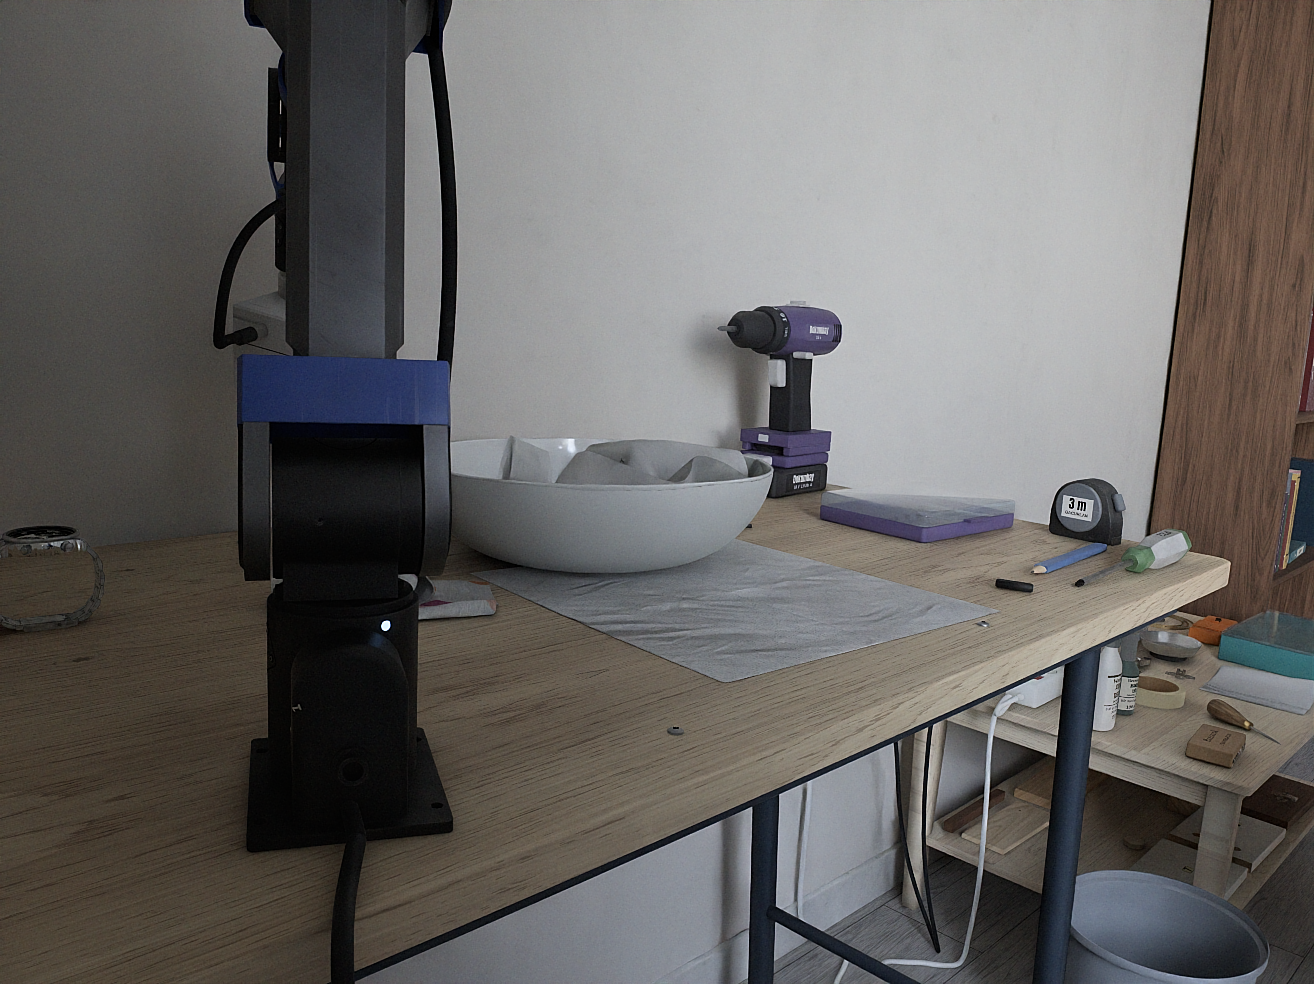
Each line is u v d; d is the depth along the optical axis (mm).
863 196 1560
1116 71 2094
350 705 417
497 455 1022
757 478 838
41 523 849
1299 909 1912
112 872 387
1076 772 1077
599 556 798
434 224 1063
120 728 514
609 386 1264
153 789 454
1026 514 2103
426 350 1079
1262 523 2385
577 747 525
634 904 1444
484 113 1083
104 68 828
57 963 333
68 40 807
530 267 1155
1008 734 1713
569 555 798
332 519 428
